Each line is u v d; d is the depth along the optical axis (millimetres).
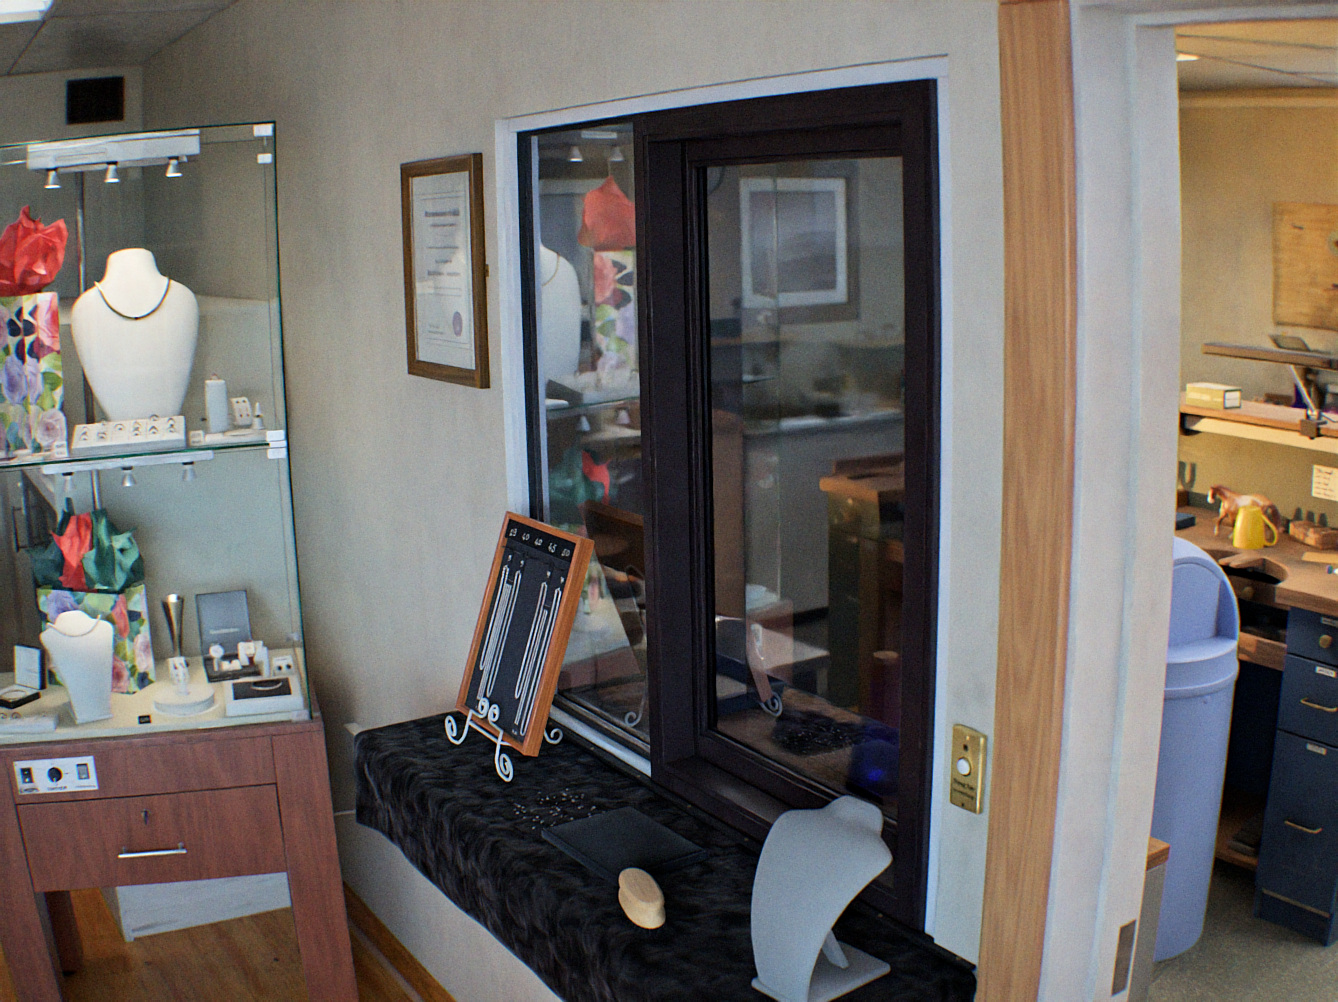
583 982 1754
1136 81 1323
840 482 1834
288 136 3326
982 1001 1557
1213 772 3251
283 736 2915
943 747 1622
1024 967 1492
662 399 2053
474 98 2417
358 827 3513
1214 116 6669
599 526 2305
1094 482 1384
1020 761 1470
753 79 1762
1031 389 1395
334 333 3169
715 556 2104
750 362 1968
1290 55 4935
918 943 1654
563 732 2399
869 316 1743
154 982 3288
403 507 2924
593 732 2375
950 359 1535
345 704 3446
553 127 2247
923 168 1509
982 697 1536
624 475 2216
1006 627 1467
